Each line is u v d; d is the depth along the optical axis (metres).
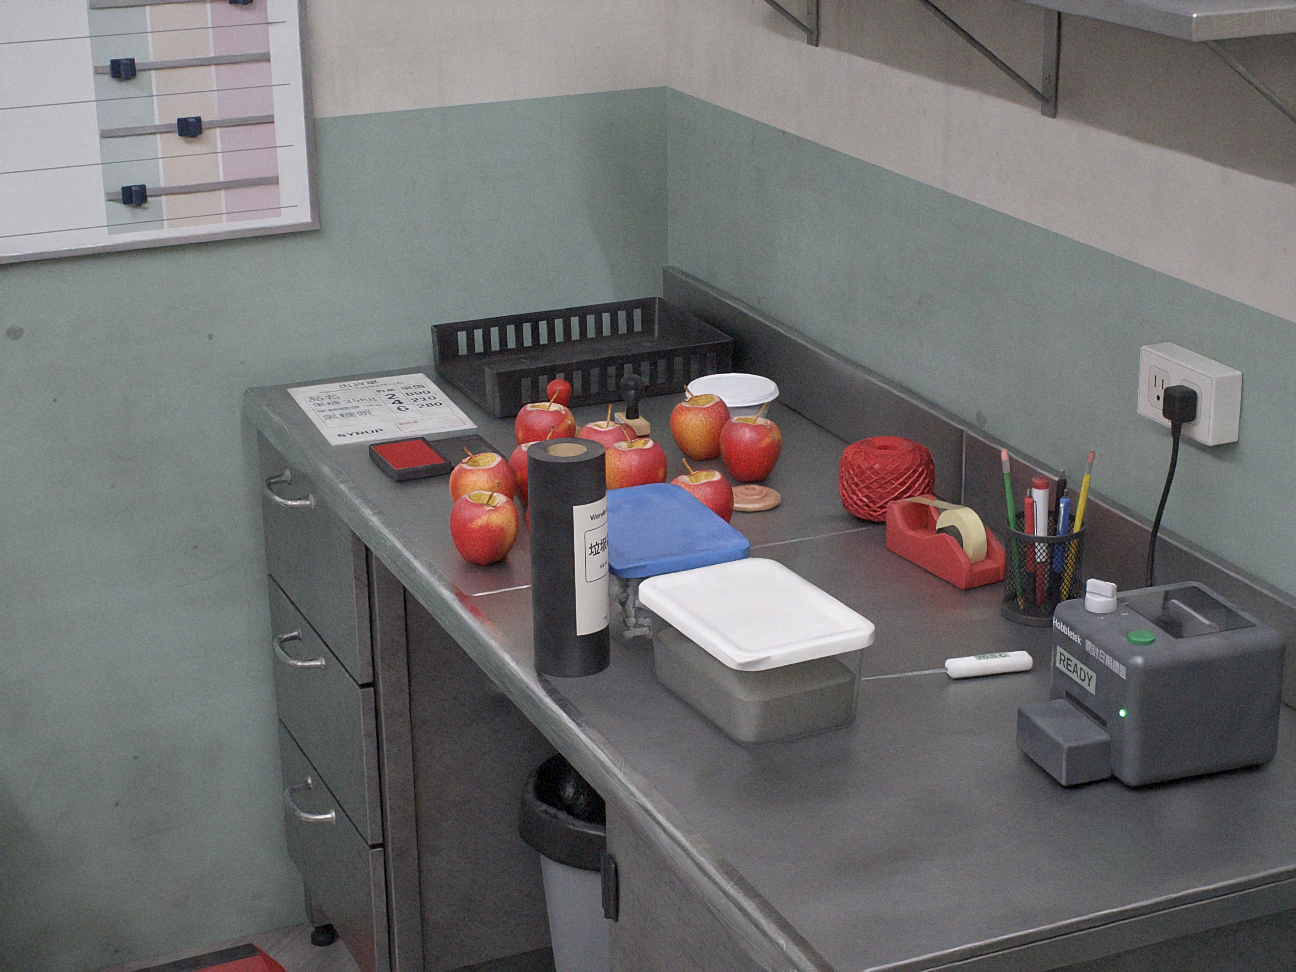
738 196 3.265
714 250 3.363
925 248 2.812
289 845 3.488
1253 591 2.272
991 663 2.322
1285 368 2.223
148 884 3.489
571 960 2.977
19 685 3.321
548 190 3.411
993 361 2.707
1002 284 2.664
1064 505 2.399
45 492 3.254
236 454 3.345
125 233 3.178
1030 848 1.995
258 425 3.225
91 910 3.466
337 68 3.238
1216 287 2.303
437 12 3.269
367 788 3.028
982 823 2.038
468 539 2.606
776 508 2.788
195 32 3.135
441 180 3.344
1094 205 2.474
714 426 2.925
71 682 3.350
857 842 2.010
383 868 3.073
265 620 3.437
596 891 2.907
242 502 3.370
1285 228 2.193
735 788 2.109
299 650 3.249
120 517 3.306
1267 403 2.256
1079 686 2.133
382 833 3.057
